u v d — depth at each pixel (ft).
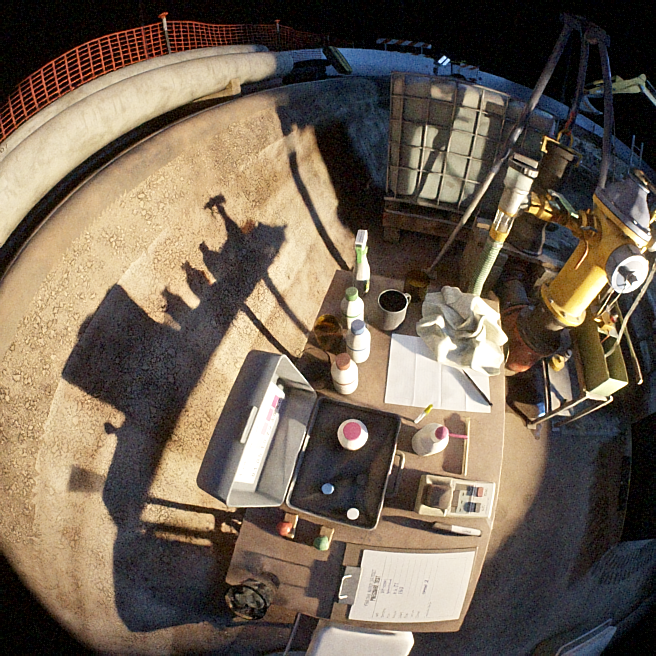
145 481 2.132
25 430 0.704
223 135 2.675
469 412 1.944
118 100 1.279
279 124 3.717
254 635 1.891
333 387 2.133
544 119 2.901
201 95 2.764
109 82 1.357
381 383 2.138
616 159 10.356
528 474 3.483
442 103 3.547
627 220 1.298
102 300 1.705
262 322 4.010
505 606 1.963
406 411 1.991
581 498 2.887
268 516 1.536
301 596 1.150
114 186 1.438
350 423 1.625
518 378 4.596
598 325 2.679
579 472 3.228
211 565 2.200
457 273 6.300
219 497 0.941
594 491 2.867
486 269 2.951
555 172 2.839
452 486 1.525
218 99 3.341
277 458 1.630
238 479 1.331
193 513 2.585
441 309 2.368
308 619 1.602
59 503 0.857
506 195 2.088
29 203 0.846
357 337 1.973
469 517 1.381
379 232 7.329
